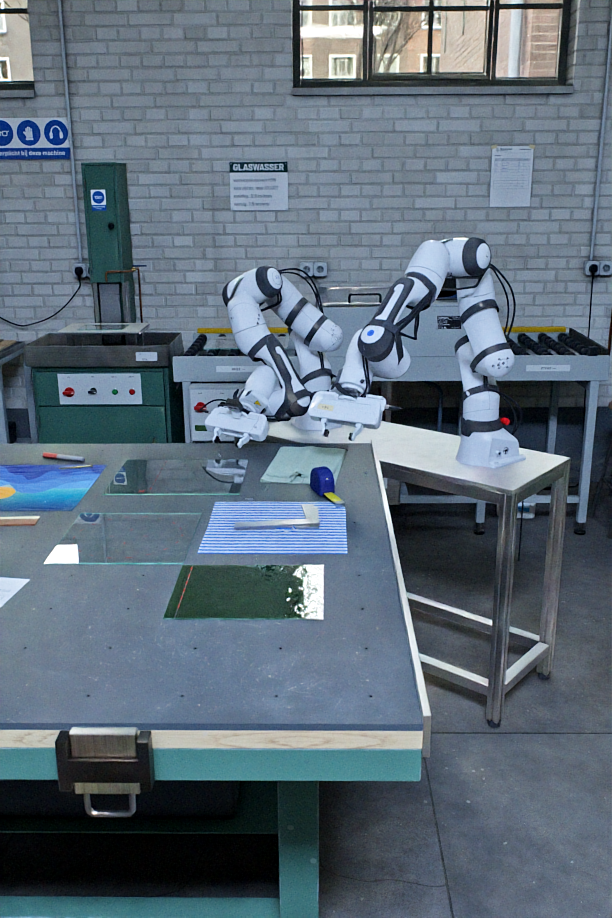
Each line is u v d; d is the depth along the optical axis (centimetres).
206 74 436.4
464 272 245.8
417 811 237.1
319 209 455.6
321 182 451.3
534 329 463.2
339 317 393.7
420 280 234.5
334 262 463.4
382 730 131.8
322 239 459.8
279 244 461.1
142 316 473.2
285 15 427.9
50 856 221.9
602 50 431.1
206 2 426.8
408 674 144.6
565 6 439.0
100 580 179.8
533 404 485.2
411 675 144.3
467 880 213.4
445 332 395.1
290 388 271.3
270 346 272.1
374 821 233.5
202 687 141.3
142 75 437.0
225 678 143.8
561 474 275.1
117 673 145.4
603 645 321.8
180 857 221.3
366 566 185.7
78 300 471.1
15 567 186.2
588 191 450.9
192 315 472.7
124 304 444.6
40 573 183.2
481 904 206.3
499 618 262.9
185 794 206.2
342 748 133.0
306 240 460.1
